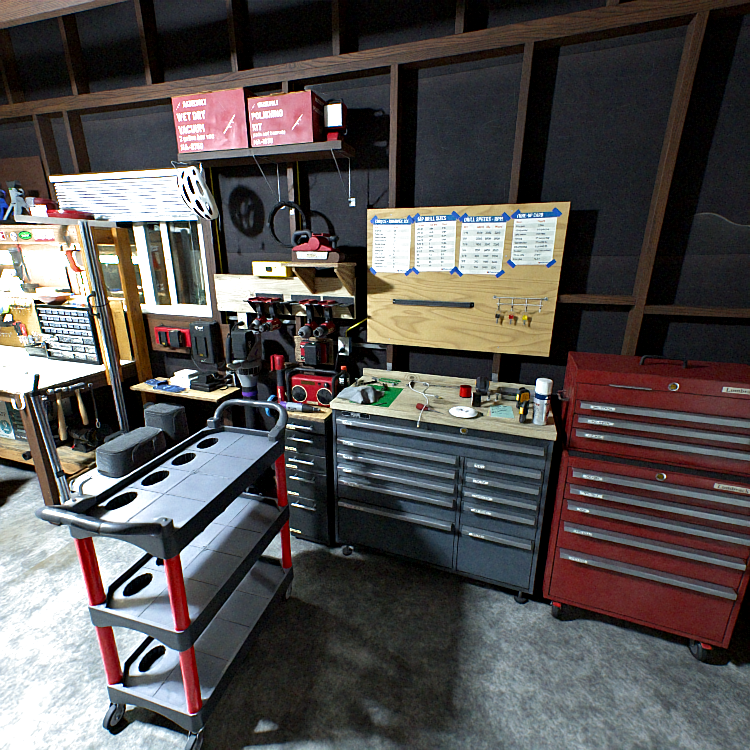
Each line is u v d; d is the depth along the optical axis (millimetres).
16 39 2723
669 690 1601
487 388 2070
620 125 1774
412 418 1852
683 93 1615
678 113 1635
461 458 1836
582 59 1759
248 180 2436
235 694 1569
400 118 2035
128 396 3246
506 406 1928
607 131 1794
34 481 2998
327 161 2244
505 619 1883
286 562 1931
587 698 1565
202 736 1404
